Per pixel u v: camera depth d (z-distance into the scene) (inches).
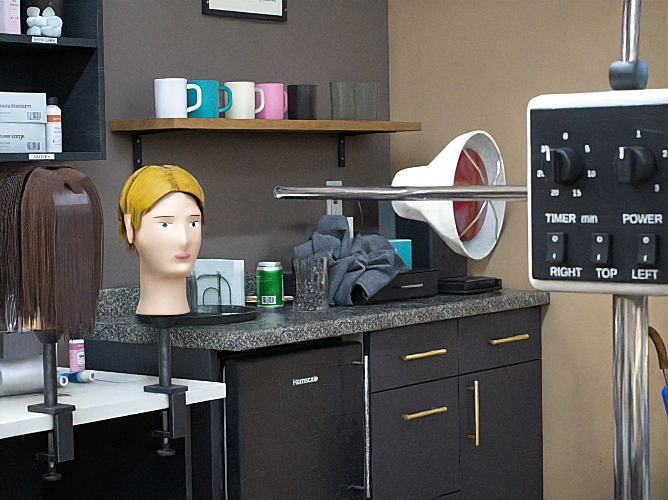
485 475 166.84
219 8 163.07
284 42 171.74
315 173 176.30
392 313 151.78
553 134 55.80
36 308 115.02
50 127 138.03
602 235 54.52
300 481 143.52
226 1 163.88
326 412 146.29
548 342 174.91
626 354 55.92
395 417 154.09
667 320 165.72
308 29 174.90
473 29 178.98
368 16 183.38
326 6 177.30
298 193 69.06
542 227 56.27
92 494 141.29
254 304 159.38
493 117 177.91
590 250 55.11
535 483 174.80
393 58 186.18
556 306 174.03
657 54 164.88
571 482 173.98
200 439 138.18
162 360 127.77
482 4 178.06
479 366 165.57
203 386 131.13
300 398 143.31
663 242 53.35
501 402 169.04
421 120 184.12
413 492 156.67
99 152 138.55
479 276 176.58
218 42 163.53
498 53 177.06
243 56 166.58
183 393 127.76
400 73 185.66
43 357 118.41
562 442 174.44
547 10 172.85
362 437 150.65
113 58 152.00
